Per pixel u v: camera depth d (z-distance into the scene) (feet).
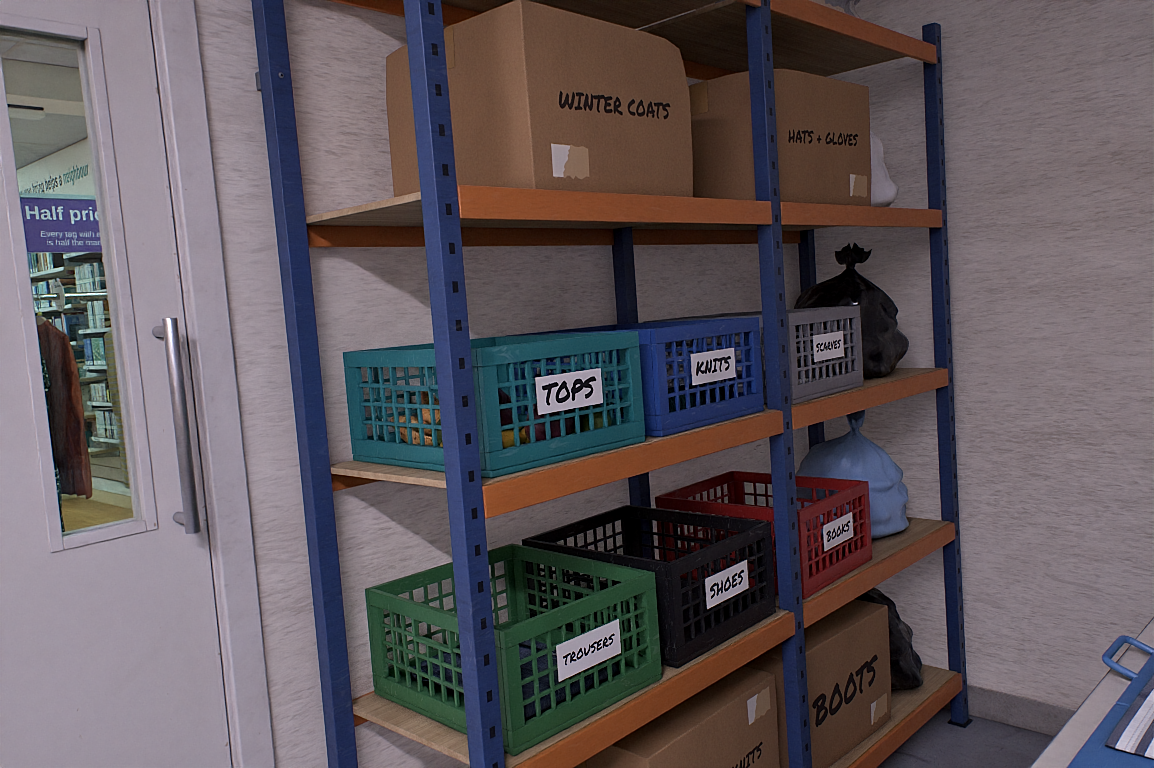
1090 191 7.885
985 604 8.873
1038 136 8.109
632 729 5.296
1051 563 8.428
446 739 5.021
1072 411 8.166
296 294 5.238
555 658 5.717
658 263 7.924
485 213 4.479
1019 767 8.072
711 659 5.861
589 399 5.130
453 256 4.344
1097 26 7.725
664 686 5.512
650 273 7.845
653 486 7.885
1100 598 8.187
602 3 6.318
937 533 8.400
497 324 6.590
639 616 5.619
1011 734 8.646
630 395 5.398
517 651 4.780
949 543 8.738
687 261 8.224
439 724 5.209
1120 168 7.720
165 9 4.851
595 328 7.075
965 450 8.834
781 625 6.466
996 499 8.691
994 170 8.382
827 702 7.203
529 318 6.819
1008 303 8.424
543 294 6.923
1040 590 8.519
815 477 7.931
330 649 5.408
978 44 8.362
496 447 4.670
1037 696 8.648
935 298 8.569
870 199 7.681
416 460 5.100
